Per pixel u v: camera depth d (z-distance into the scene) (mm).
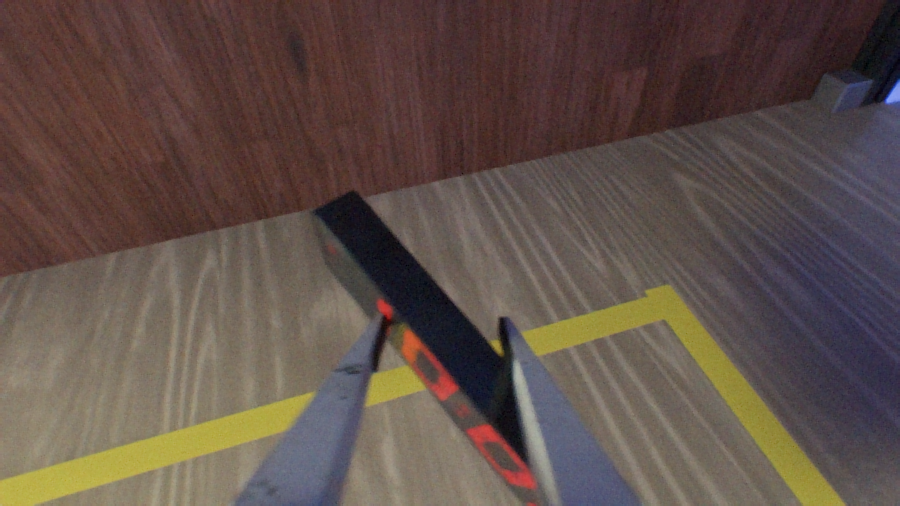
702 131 591
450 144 517
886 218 474
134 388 380
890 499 303
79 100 386
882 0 556
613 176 538
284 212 514
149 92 397
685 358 377
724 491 310
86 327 423
